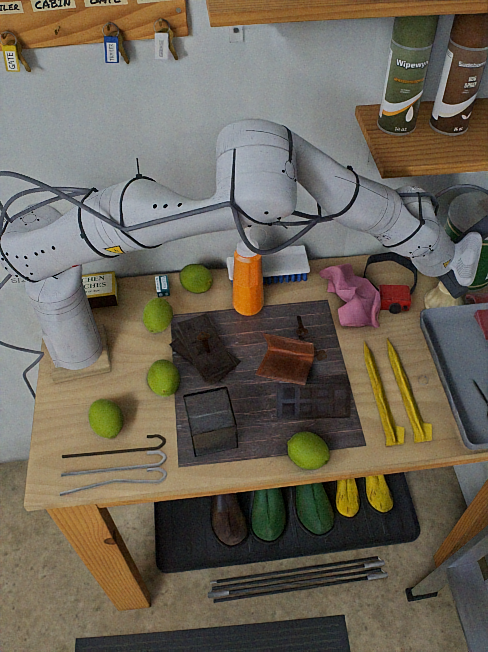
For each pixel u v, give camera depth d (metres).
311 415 1.080
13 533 1.762
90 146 1.072
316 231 1.300
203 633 1.587
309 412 1.077
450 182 1.238
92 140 1.063
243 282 1.165
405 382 1.115
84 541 1.208
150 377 1.084
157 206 0.729
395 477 1.863
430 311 1.198
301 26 0.950
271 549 1.727
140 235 0.764
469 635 1.301
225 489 1.095
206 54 0.968
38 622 1.607
